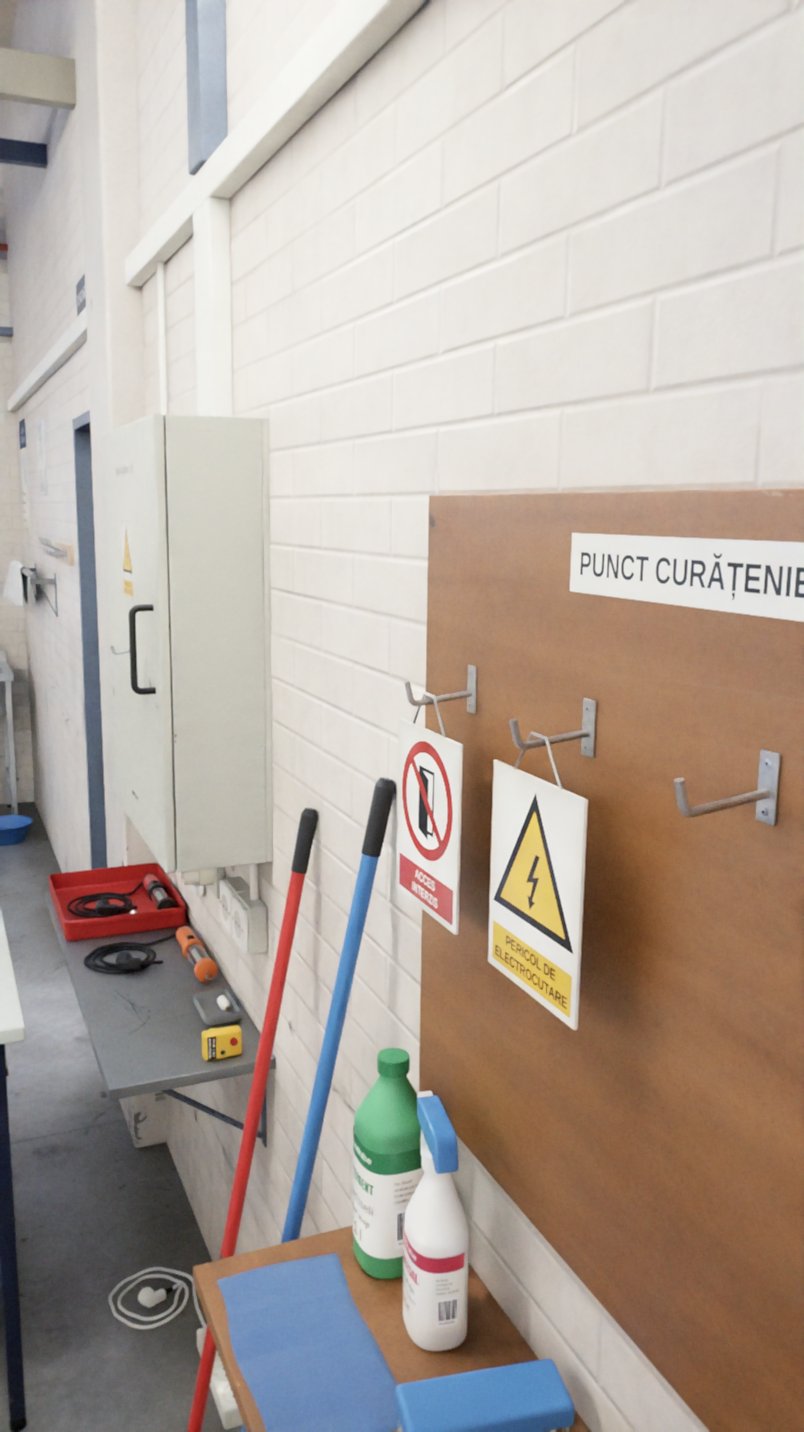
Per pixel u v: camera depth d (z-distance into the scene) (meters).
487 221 1.084
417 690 1.310
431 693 1.236
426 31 1.181
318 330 1.550
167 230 2.213
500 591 1.073
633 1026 0.908
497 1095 1.146
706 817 0.805
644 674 0.864
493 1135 1.160
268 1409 1.061
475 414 1.132
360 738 1.496
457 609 1.162
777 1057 0.751
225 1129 2.410
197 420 1.747
